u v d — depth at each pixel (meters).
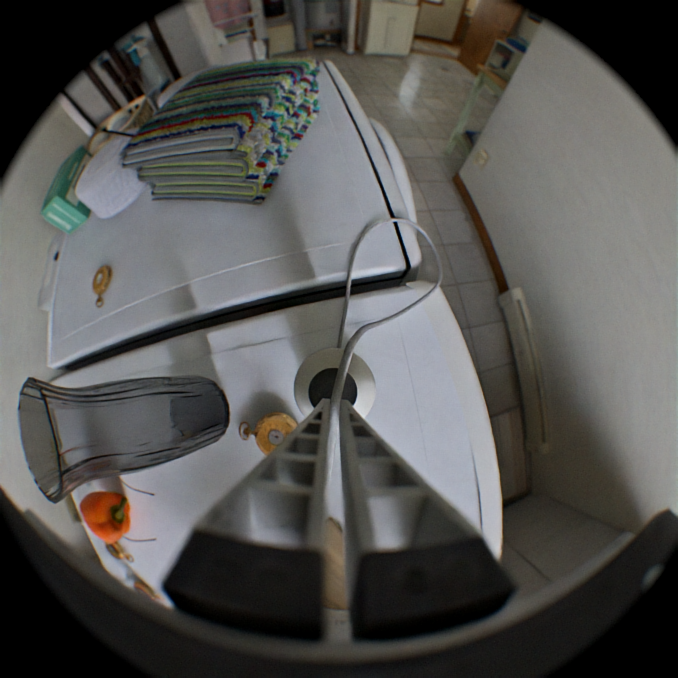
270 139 0.225
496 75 0.636
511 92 0.586
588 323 0.730
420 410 0.264
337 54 1.672
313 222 0.291
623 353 0.563
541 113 0.523
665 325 0.352
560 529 0.699
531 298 1.069
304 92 0.234
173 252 0.281
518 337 1.162
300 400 0.163
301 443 0.072
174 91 0.231
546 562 0.562
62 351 0.257
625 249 0.461
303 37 1.456
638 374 0.492
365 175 0.304
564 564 0.491
